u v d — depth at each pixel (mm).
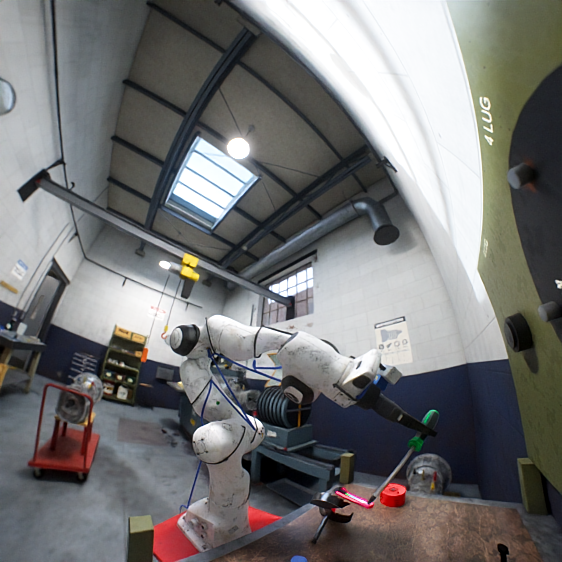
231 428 359
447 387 1312
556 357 97
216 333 504
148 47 1189
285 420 1519
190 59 1492
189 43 1284
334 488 388
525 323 178
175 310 5178
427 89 205
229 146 1881
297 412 1642
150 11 792
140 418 2491
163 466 1248
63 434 774
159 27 997
